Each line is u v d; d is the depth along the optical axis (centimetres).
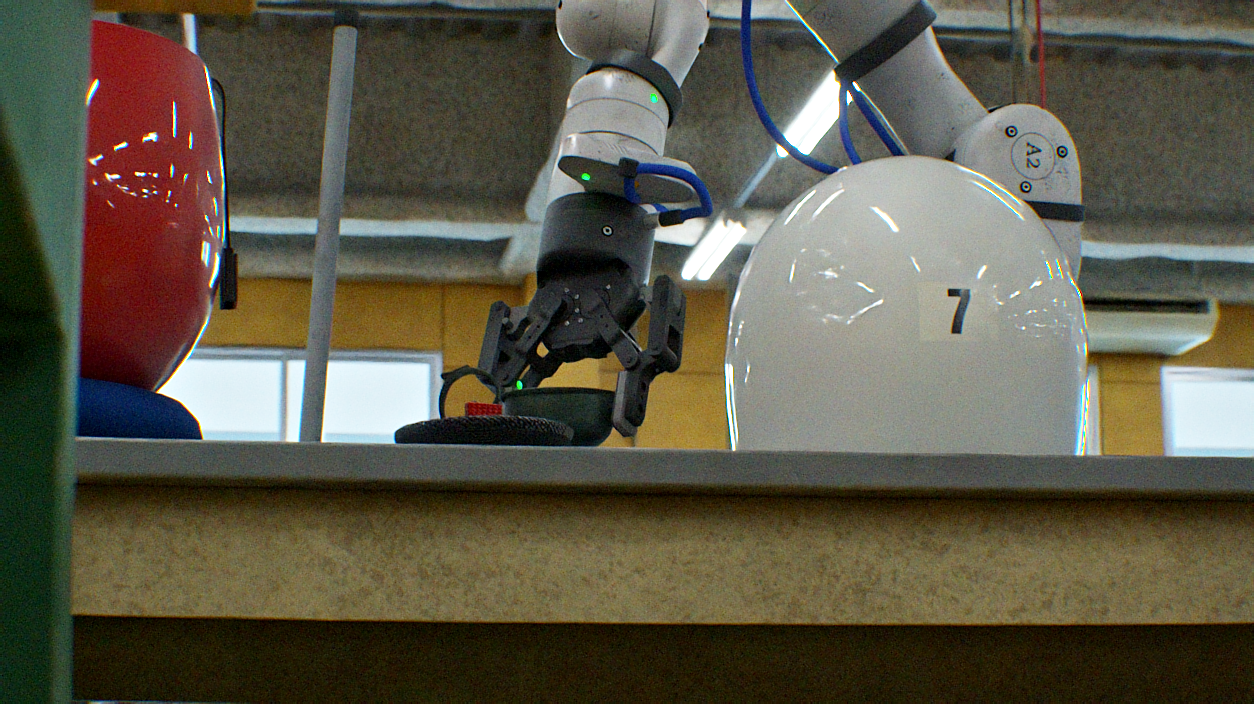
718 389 1590.3
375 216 1420.4
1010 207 172.7
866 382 166.9
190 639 232.7
